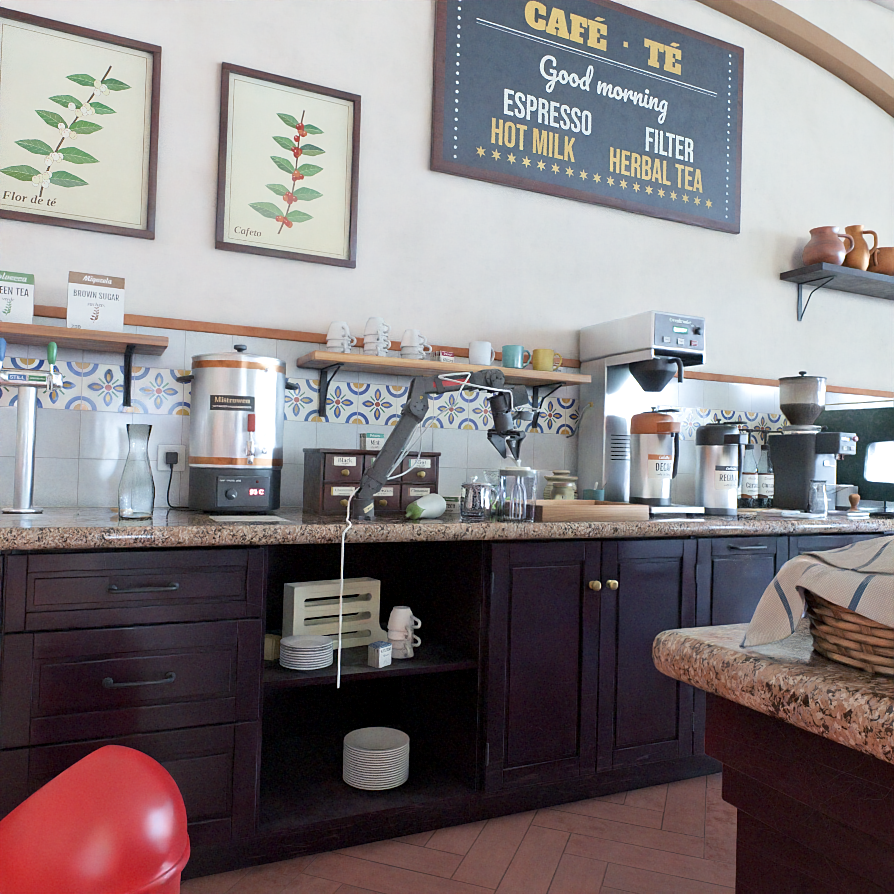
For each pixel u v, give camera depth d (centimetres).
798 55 371.2
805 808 70.3
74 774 117.3
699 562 255.5
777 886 74.2
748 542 265.2
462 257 291.3
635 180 324.0
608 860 208.3
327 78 268.5
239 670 189.9
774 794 73.5
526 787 228.3
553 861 206.9
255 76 255.9
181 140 247.3
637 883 197.2
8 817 114.1
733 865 207.6
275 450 226.6
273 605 257.4
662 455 279.4
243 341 254.4
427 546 260.0
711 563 259.0
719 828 228.7
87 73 235.1
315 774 230.4
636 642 244.1
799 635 81.1
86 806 113.4
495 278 297.5
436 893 189.9
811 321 374.4
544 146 304.2
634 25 324.1
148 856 115.4
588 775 238.1
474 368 264.7
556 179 306.7
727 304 350.4
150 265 243.0
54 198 231.1
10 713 168.4
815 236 357.9
